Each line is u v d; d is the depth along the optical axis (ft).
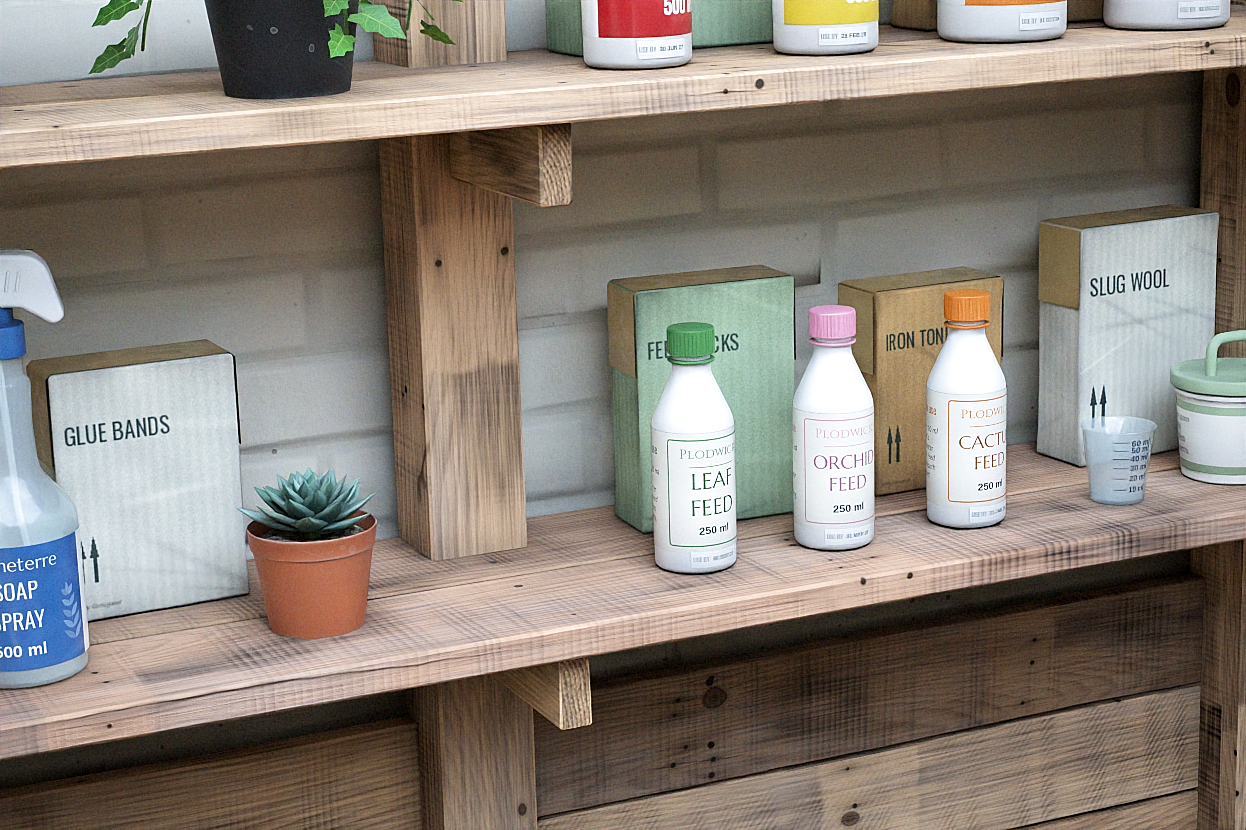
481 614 5.079
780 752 6.140
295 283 5.495
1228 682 6.559
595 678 6.022
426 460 5.413
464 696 5.559
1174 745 6.675
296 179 5.450
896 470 5.868
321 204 5.485
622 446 5.665
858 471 5.401
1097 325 6.006
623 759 5.955
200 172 5.358
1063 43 5.303
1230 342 5.887
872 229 6.089
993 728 6.408
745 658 6.075
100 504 5.061
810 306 6.067
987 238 6.236
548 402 5.814
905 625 6.280
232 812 5.547
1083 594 6.483
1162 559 6.695
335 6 4.439
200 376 5.108
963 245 6.210
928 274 5.941
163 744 5.588
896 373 5.813
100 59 4.642
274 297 5.481
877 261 6.113
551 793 5.891
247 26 4.623
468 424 5.428
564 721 5.095
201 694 4.677
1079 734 6.529
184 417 5.107
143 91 4.883
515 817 5.677
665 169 5.822
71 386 4.989
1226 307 6.373
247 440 5.517
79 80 5.207
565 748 5.881
